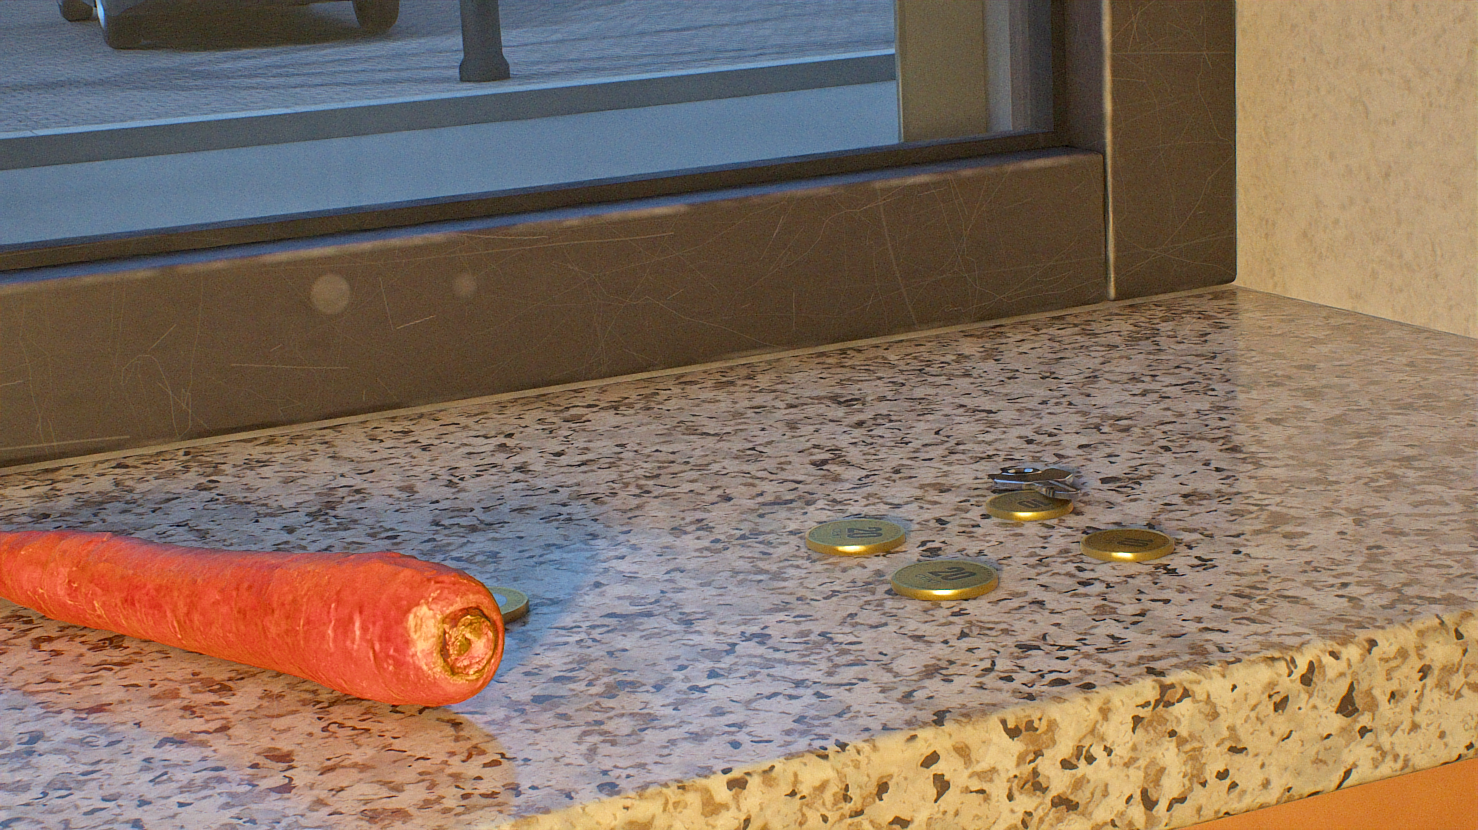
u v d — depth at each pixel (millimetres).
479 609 468
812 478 629
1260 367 722
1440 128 747
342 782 445
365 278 716
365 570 473
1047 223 808
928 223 790
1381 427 647
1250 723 482
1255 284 838
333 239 722
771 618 521
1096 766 469
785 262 771
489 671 470
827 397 716
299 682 499
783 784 441
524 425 703
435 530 602
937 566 543
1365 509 576
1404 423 650
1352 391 687
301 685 497
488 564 571
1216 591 523
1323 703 489
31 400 684
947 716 459
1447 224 750
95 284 685
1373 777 498
